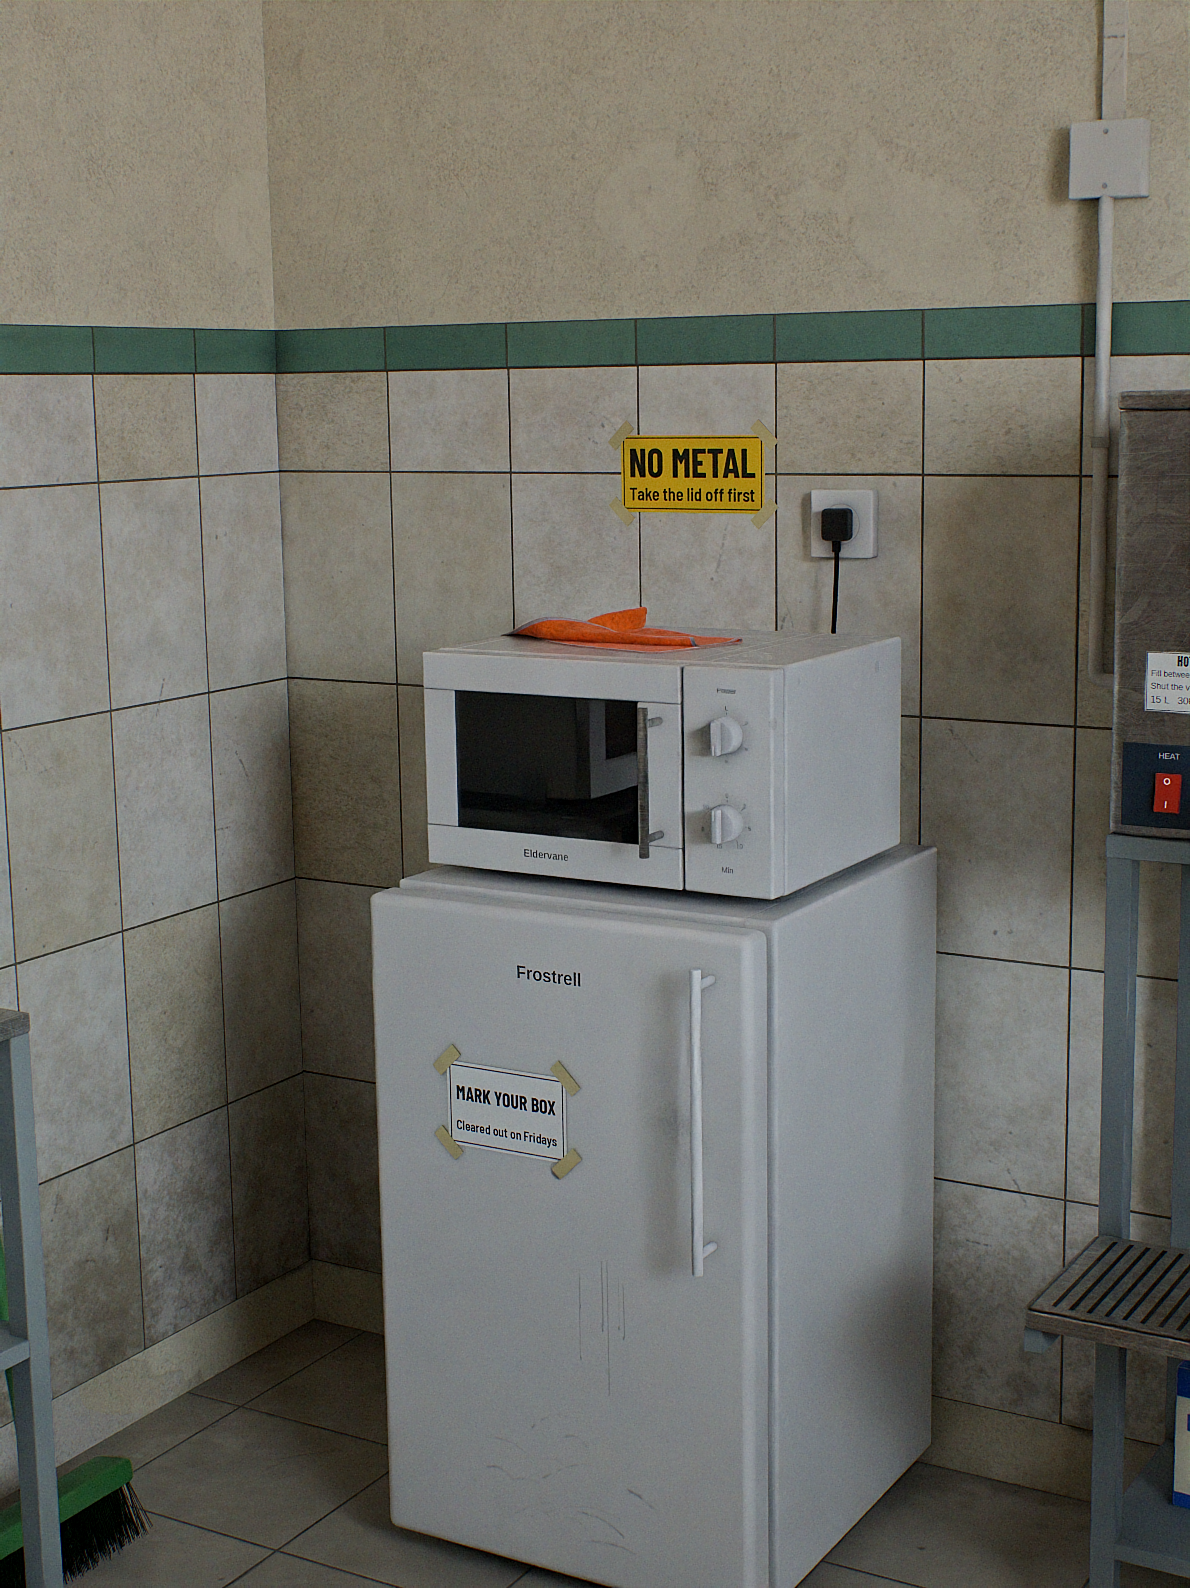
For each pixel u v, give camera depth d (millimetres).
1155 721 2364
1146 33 2594
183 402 3108
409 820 3285
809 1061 2574
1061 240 2681
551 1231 2608
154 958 3142
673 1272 2532
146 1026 3139
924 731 2859
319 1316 3534
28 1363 2348
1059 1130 2853
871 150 2781
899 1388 2889
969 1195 2930
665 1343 2553
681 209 2922
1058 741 2773
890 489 2831
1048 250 2691
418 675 3237
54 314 2896
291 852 3390
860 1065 2701
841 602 2889
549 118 2997
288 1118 3432
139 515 3049
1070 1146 2850
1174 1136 2720
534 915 2554
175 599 3124
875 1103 2750
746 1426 2518
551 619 2757
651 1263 2545
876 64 2760
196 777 3191
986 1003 2876
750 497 2927
